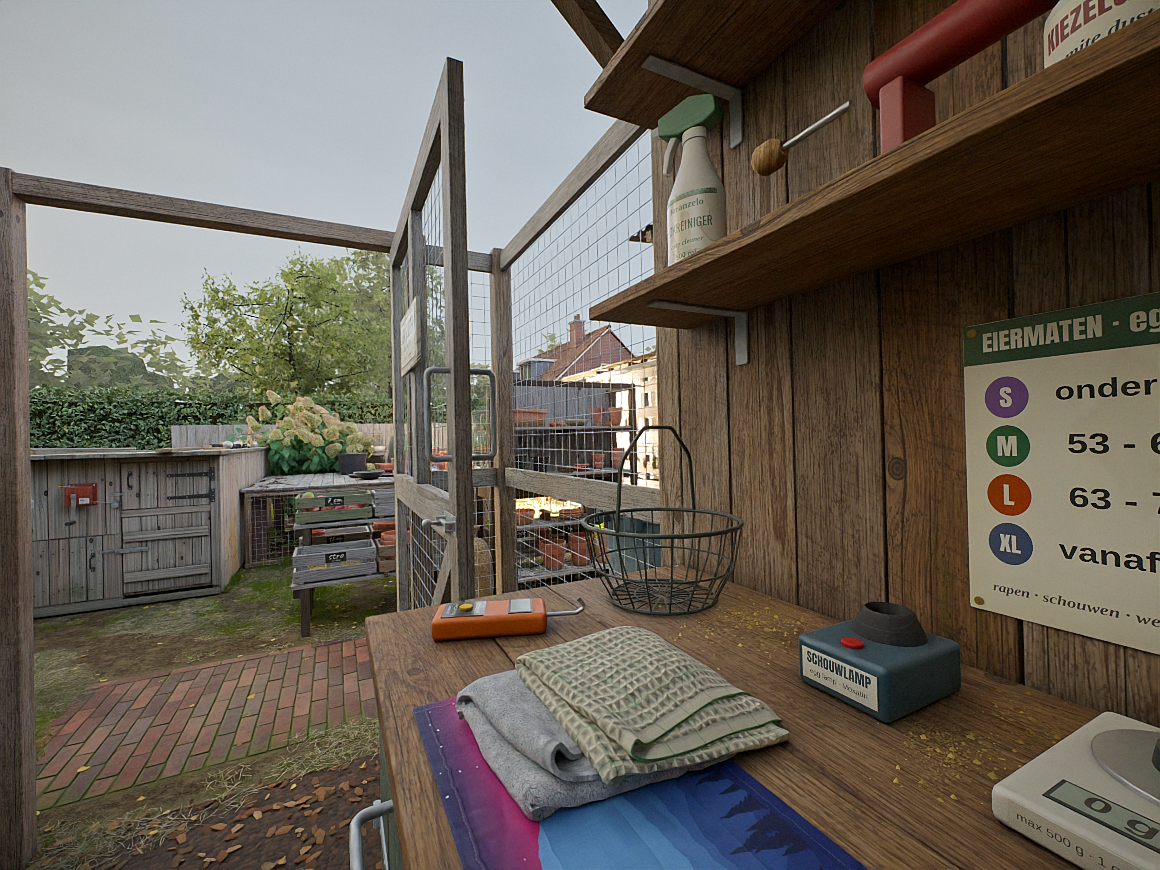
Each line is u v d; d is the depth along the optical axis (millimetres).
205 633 2883
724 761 348
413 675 488
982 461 478
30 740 1333
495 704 366
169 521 3504
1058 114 292
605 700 355
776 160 538
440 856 275
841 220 432
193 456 3572
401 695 450
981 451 478
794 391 674
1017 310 454
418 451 1275
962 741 366
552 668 388
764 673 476
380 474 5222
